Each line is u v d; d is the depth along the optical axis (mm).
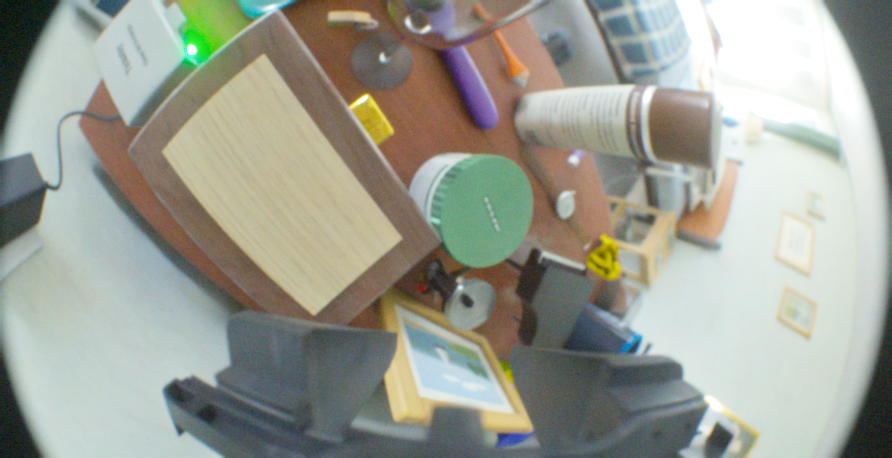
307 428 56
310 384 61
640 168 1353
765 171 1083
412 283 305
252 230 141
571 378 72
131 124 92
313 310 175
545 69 289
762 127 1135
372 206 172
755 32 862
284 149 136
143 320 116
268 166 135
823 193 531
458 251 221
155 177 101
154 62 84
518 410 269
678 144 142
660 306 1328
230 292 216
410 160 259
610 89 186
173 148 102
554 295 296
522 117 281
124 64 68
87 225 90
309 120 137
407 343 236
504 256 246
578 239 419
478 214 218
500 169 214
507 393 291
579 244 425
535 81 288
